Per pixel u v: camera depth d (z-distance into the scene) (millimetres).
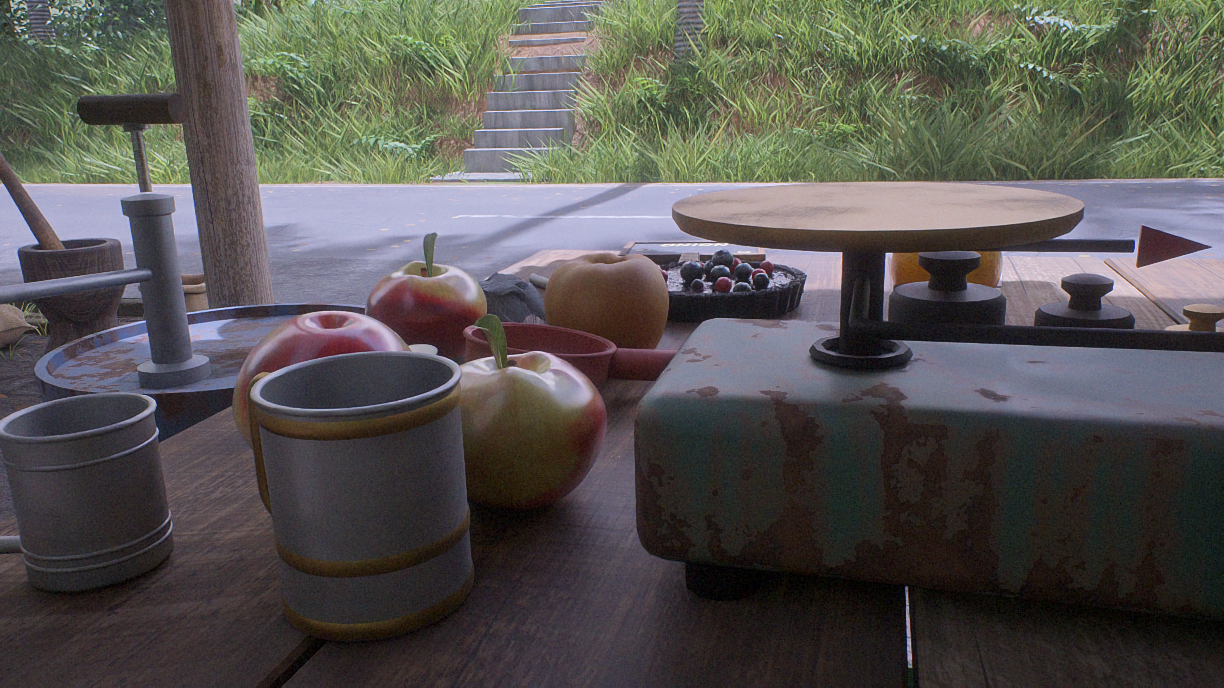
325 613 316
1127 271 864
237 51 1188
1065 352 357
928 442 298
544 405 384
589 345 573
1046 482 290
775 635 316
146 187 839
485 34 12742
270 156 12047
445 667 304
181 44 1153
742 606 334
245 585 360
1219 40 10086
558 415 386
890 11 10522
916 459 299
